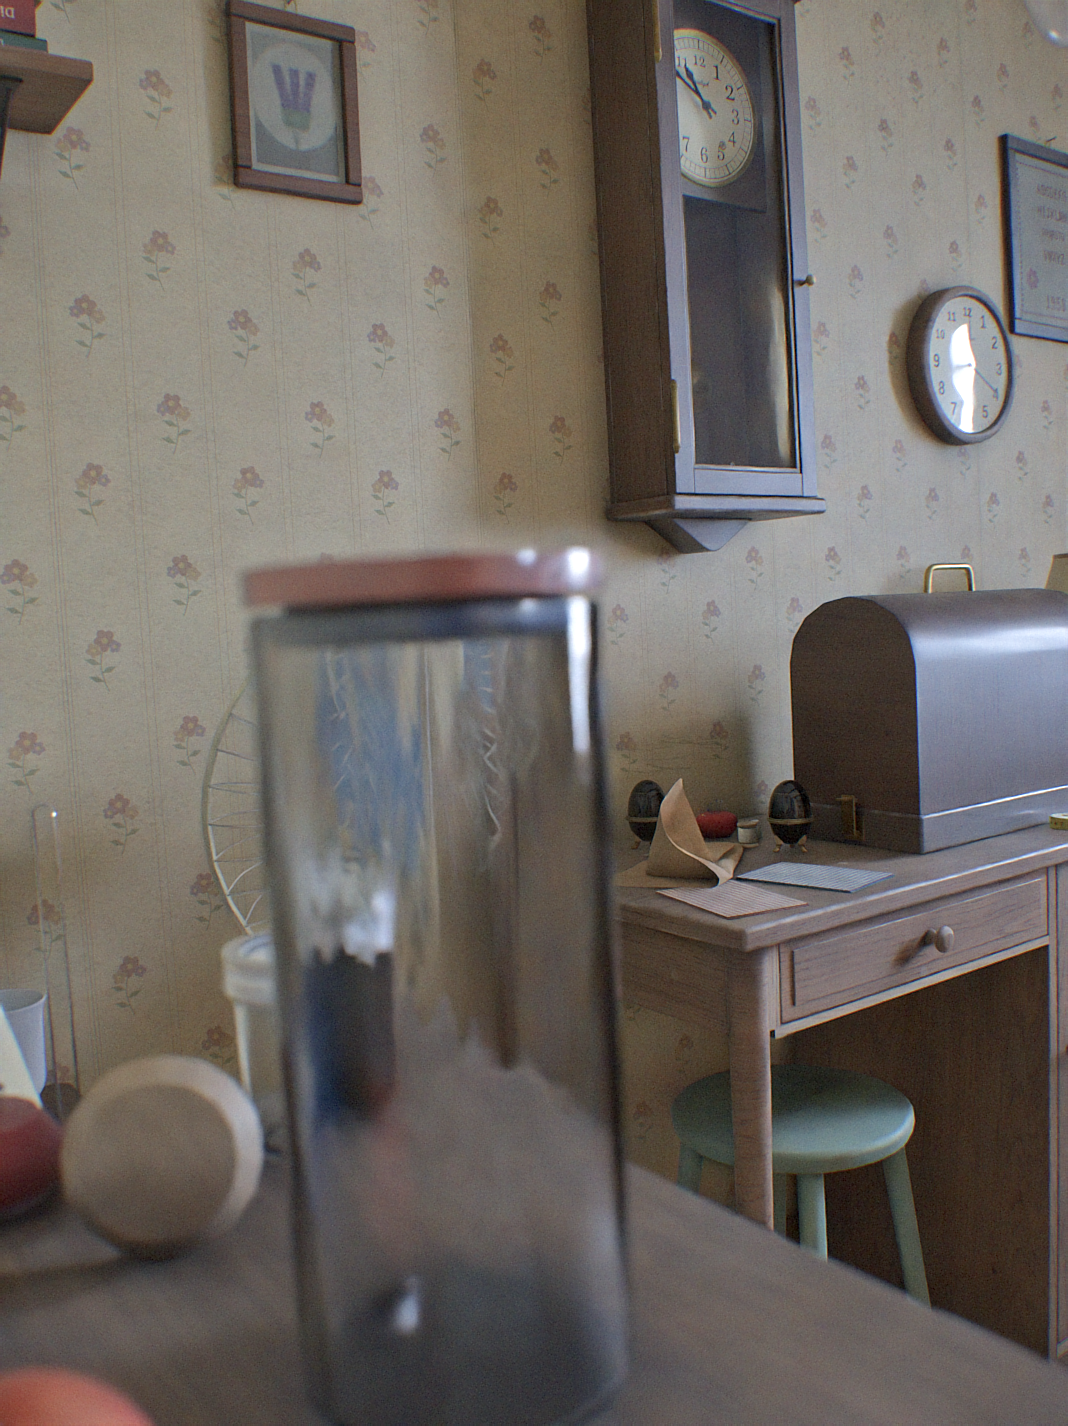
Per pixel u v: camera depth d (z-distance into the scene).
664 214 1.602
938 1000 1.726
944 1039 1.722
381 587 0.309
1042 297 2.317
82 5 1.299
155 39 1.346
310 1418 0.349
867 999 1.374
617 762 1.754
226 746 1.421
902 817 1.551
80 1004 1.332
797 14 1.928
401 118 1.527
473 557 0.311
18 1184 0.472
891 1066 1.802
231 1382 0.368
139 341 1.349
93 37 1.307
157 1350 0.386
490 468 1.618
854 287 2.017
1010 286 2.254
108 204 1.324
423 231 1.550
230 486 1.415
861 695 1.589
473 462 1.603
